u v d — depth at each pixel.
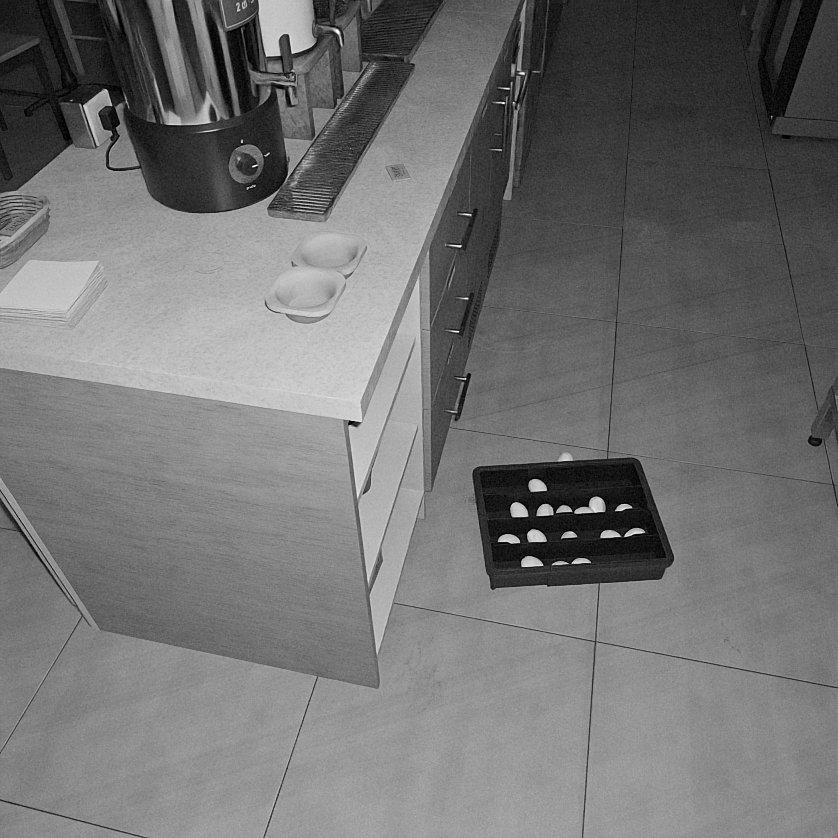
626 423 2.207
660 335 2.485
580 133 3.535
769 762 1.530
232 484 1.214
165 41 1.132
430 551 1.905
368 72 1.746
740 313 2.559
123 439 1.192
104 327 1.122
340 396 1.008
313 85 1.620
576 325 2.532
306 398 1.019
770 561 1.865
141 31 1.126
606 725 1.588
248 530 1.303
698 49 4.243
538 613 1.776
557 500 1.961
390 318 1.124
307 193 1.385
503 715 1.608
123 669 1.698
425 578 1.849
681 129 3.544
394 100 1.642
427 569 1.867
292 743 1.575
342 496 1.170
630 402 2.268
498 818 1.466
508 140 2.101
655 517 1.862
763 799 1.481
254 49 1.219
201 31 1.135
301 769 1.538
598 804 1.480
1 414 1.219
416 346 1.552
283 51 1.216
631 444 2.148
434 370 1.660
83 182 1.437
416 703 1.630
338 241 1.219
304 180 1.394
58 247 1.279
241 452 1.147
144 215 1.347
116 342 1.097
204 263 1.236
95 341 1.099
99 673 1.692
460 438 2.177
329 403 1.016
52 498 1.376
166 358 1.070
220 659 1.710
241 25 1.173
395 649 1.719
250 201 1.343
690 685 1.646
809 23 3.087
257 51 1.229
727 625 1.746
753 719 1.591
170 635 1.697
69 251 1.269
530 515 1.967
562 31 4.485
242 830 1.460
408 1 2.074
